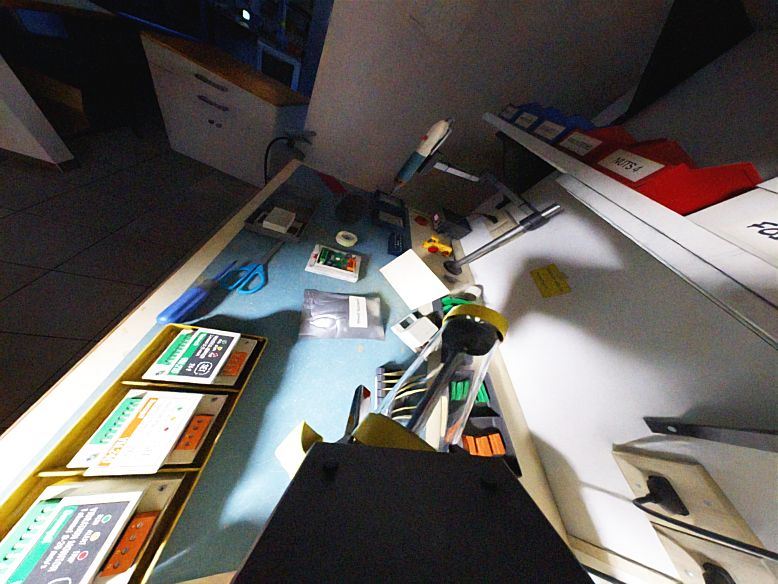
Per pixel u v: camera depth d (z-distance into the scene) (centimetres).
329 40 107.6
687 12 38.1
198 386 26.8
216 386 27.5
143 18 155.8
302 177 69.5
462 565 5.2
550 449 41.0
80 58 195.3
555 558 5.4
